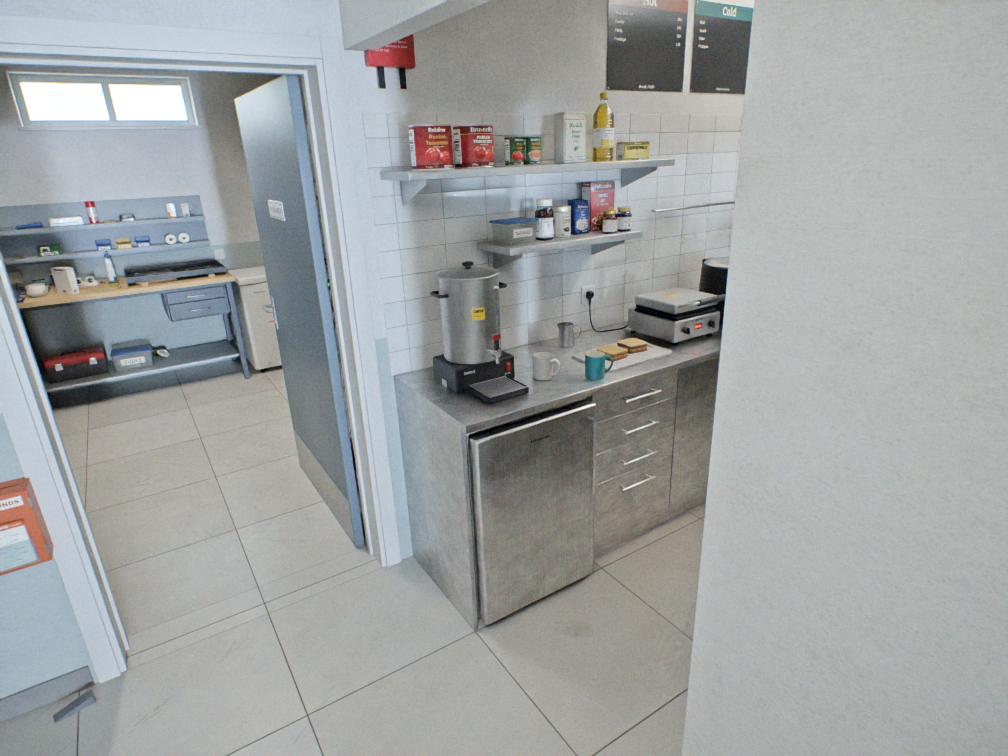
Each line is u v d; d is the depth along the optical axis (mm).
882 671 873
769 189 856
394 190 2283
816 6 750
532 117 2519
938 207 687
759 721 1102
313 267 2417
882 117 715
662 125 2924
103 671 2176
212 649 2318
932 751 836
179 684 2167
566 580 2513
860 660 899
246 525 3104
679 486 2854
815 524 913
